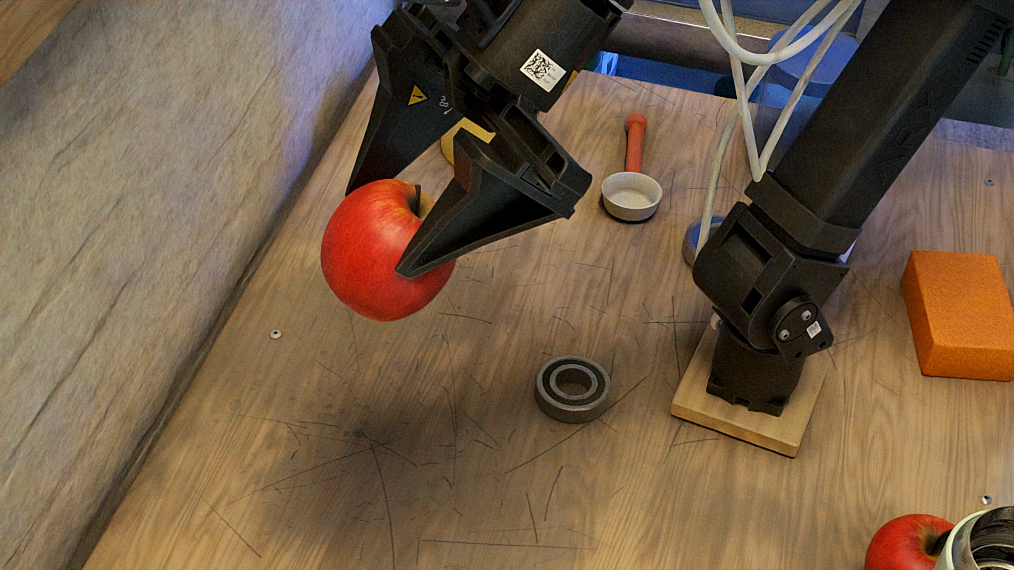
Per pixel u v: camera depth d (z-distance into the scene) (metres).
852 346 1.011
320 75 1.128
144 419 0.920
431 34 0.643
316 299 1.017
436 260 0.638
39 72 0.689
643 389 0.970
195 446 0.913
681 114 1.205
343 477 0.901
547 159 0.591
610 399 0.962
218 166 0.952
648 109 1.208
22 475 0.766
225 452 0.910
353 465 0.908
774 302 0.846
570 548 0.870
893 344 1.015
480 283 1.039
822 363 0.976
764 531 0.887
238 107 0.965
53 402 0.783
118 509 0.873
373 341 0.990
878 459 0.935
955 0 0.768
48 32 0.652
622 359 0.990
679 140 1.178
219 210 0.972
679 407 0.943
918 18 0.784
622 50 1.264
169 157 0.868
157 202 0.865
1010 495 0.919
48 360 0.766
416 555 0.860
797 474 0.922
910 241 1.099
